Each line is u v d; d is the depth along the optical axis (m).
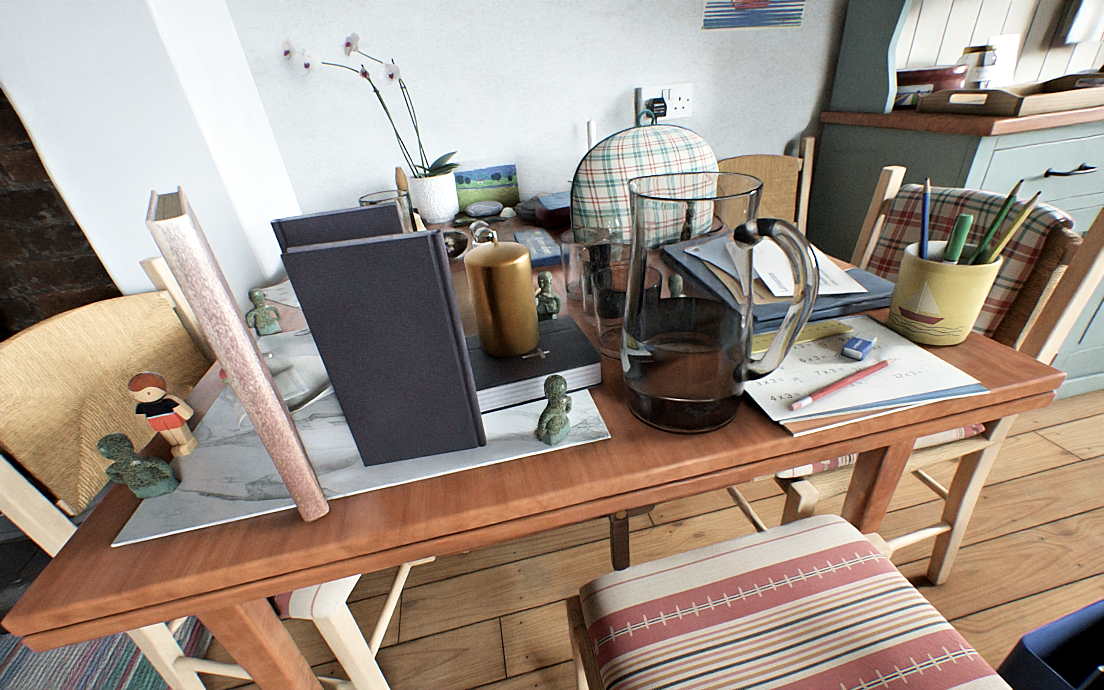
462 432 0.415
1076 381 1.454
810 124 1.395
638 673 0.481
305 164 1.163
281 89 1.081
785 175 1.371
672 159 0.842
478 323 0.495
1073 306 0.664
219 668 0.796
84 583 0.342
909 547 1.096
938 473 1.275
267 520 0.379
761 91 1.318
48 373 0.667
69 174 0.797
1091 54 1.443
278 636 0.558
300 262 0.322
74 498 0.667
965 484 0.843
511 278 0.456
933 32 1.306
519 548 1.188
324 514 0.374
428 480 0.402
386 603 0.796
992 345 0.501
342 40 1.062
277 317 0.690
